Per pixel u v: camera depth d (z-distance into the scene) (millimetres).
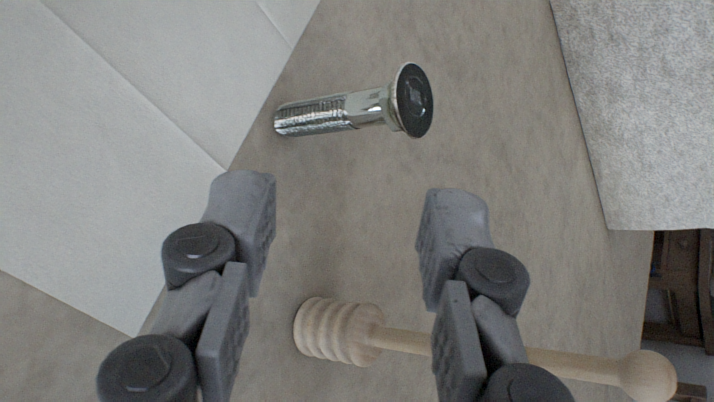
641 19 398
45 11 118
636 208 532
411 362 241
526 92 374
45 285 117
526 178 370
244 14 165
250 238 99
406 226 241
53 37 120
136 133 135
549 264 408
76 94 123
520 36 367
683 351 2438
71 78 123
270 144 173
